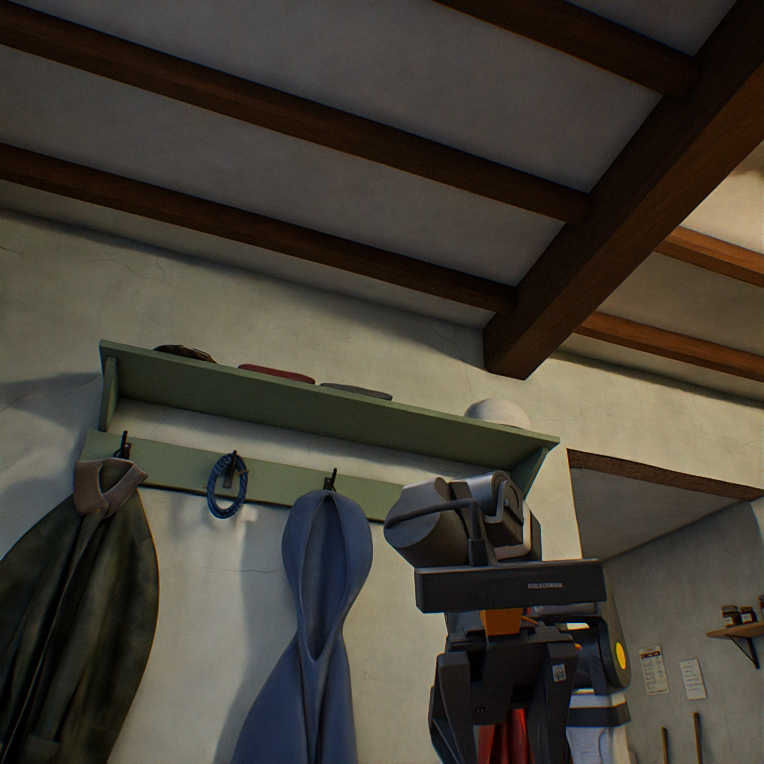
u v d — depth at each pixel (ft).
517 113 4.845
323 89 4.740
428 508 1.412
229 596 4.631
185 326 5.858
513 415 5.657
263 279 6.510
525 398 6.871
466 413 5.826
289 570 4.592
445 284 6.229
